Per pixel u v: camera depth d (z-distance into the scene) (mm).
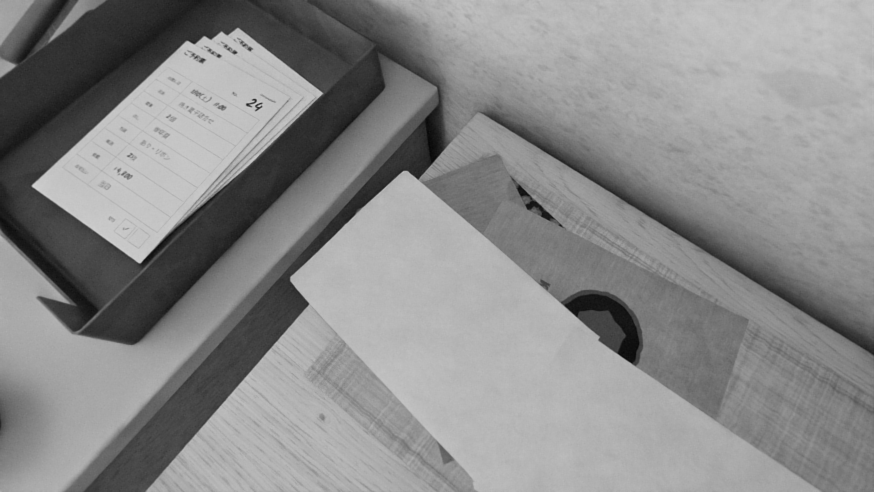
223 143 438
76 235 411
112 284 393
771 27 232
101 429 353
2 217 417
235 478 339
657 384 352
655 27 273
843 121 246
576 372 355
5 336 381
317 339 375
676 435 339
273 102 454
